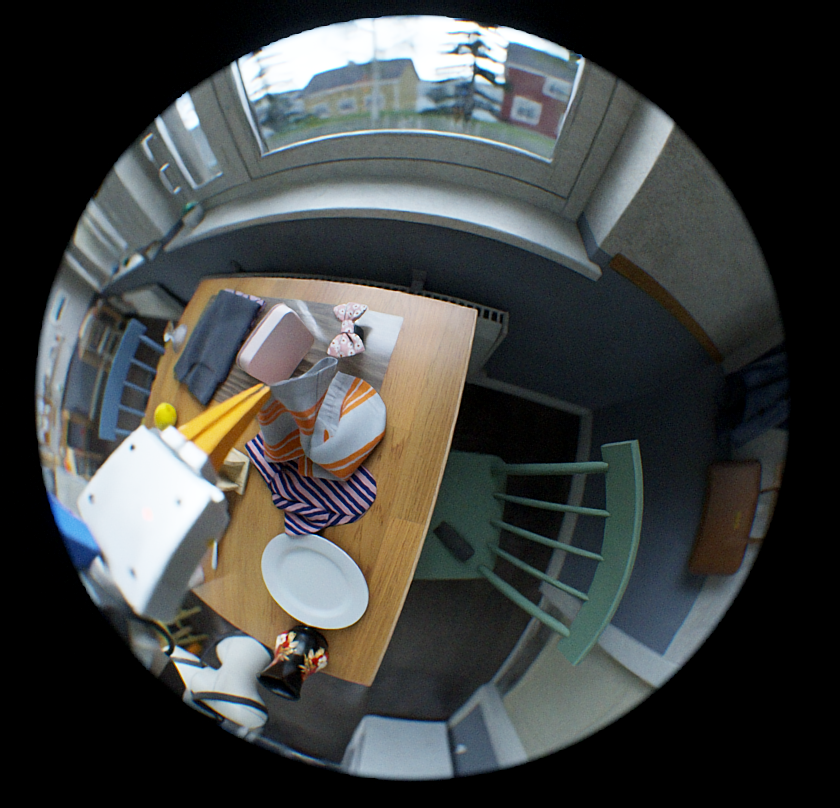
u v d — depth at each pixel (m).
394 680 0.669
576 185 0.258
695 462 0.310
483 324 0.532
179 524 0.058
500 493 0.573
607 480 0.269
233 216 0.373
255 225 0.408
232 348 0.349
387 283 0.595
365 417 0.316
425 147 0.294
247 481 0.311
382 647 0.238
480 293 0.536
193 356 0.348
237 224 0.368
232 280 0.424
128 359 0.329
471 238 0.383
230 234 0.431
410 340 0.370
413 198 0.342
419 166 0.344
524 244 0.327
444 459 0.325
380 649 0.236
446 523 0.555
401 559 0.286
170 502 0.063
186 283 0.715
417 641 0.778
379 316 0.380
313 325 0.378
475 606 0.839
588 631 0.161
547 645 0.569
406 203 0.337
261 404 0.167
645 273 0.249
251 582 0.261
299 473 0.298
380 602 0.266
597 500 0.764
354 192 0.355
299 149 0.293
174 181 0.223
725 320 0.147
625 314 0.381
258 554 0.278
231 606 0.237
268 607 0.249
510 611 0.817
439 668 0.706
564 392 0.914
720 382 0.238
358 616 0.243
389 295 0.393
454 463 0.596
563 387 0.873
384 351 0.363
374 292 0.396
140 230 0.262
